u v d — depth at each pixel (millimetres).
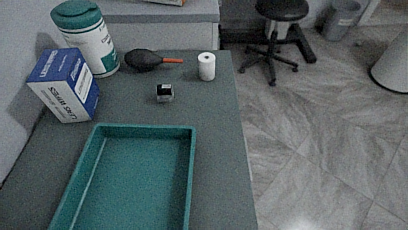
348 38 2114
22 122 478
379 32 2172
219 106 518
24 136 482
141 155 434
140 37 719
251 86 1713
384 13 2389
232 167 424
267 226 1107
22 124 477
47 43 561
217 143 457
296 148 1380
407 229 1107
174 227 356
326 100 1628
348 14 1873
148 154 436
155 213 369
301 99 1632
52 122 487
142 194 388
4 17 449
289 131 1458
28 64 499
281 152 1363
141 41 731
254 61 1765
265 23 2176
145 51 559
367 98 1642
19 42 479
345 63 1889
